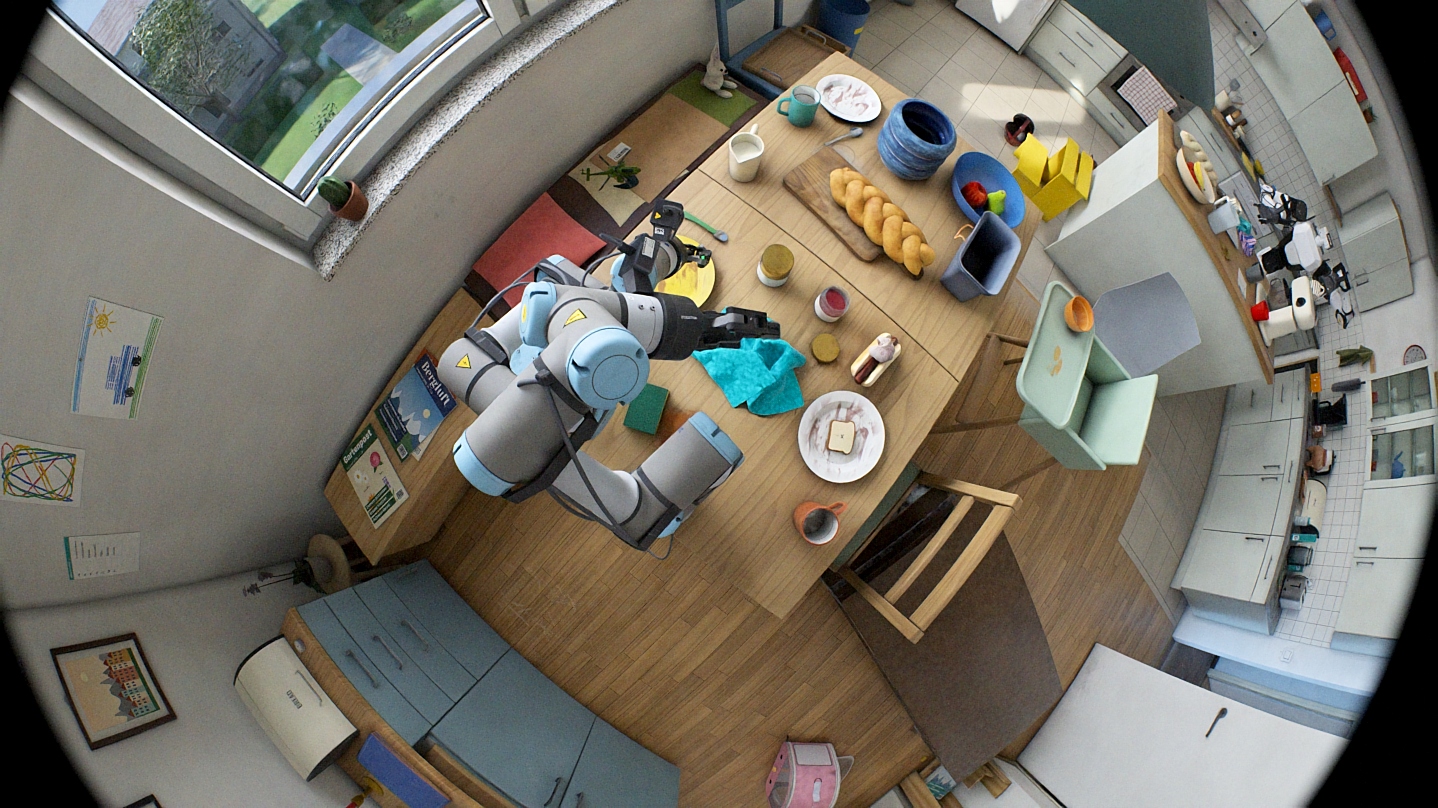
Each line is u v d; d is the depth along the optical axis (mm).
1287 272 944
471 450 299
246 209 523
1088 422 1061
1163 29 90
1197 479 1528
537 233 1221
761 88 1429
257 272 577
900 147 887
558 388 308
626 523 438
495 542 1555
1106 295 1227
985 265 935
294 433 923
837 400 887
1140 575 1452
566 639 1488
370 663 806
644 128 1349
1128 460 805
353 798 492
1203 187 772
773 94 1400
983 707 1012
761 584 841
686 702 1441
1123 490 1549
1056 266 1754
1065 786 861
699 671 1468
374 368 1146
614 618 1508
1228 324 920
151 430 394
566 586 1529
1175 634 1313
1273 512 784
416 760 631
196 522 593
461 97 822
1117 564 1478
